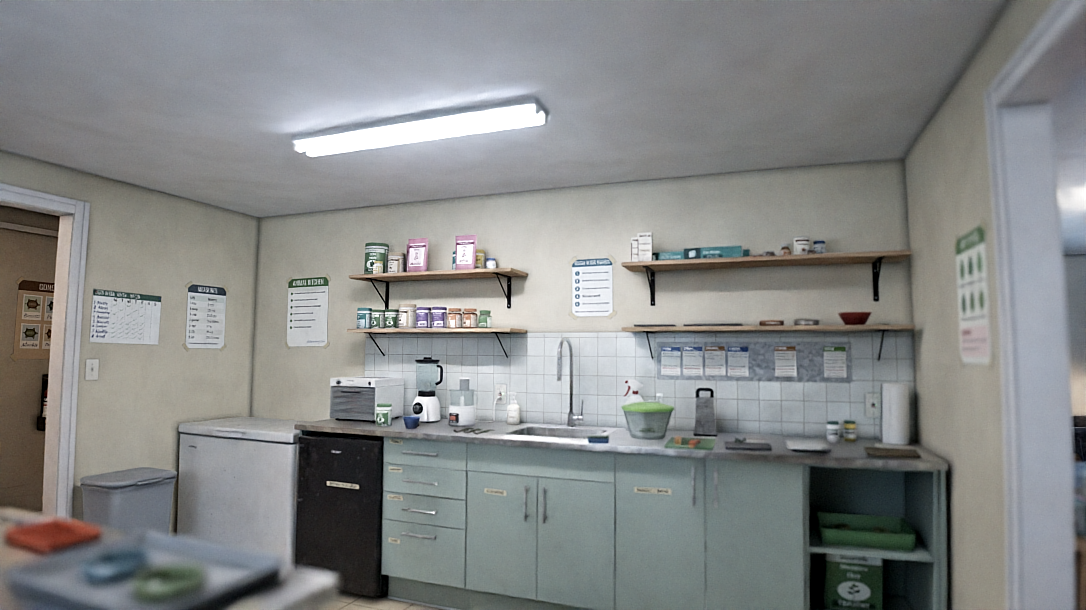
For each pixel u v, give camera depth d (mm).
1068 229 4466
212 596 938
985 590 1857
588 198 3493
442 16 1719
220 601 955
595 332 3415
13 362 3988
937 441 2438
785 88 2167
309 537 3229
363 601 3095
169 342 3686
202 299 3918
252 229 4328
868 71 2014
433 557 2998
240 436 3451
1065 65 1416
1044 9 1369
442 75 2098
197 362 3873
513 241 3641
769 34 1795
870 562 2564
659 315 3294
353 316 4015
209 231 3981
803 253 2948
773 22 1727
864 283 2944
